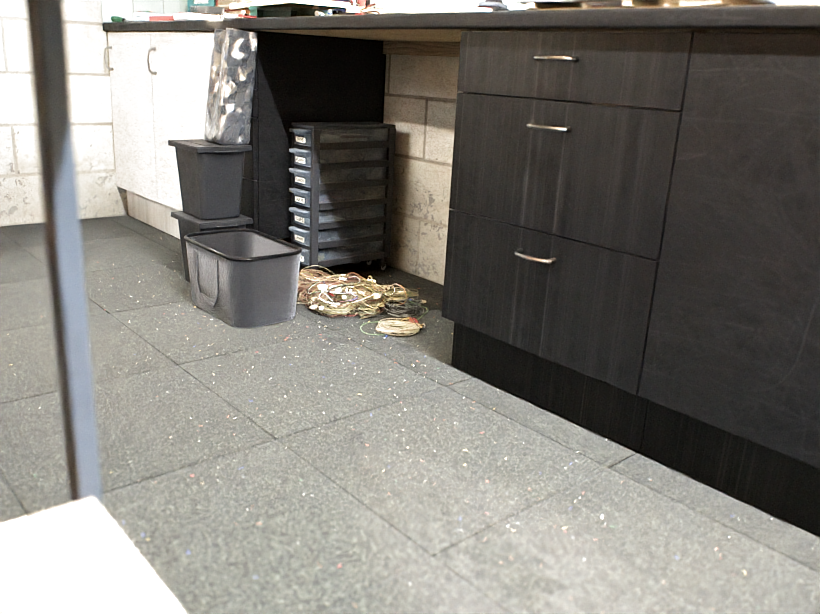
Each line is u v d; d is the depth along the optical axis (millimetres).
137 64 3252
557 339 1697
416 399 1842
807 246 1252
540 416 1786
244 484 1433
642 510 1417
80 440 815
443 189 2746
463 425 1720
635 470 1562
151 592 694
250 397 1804
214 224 2519
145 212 3570
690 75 1361
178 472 1462
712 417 1433
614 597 1174
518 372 1873
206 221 2522
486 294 1846
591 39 1508
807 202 1241
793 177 1252
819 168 1218
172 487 1410
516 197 1724
